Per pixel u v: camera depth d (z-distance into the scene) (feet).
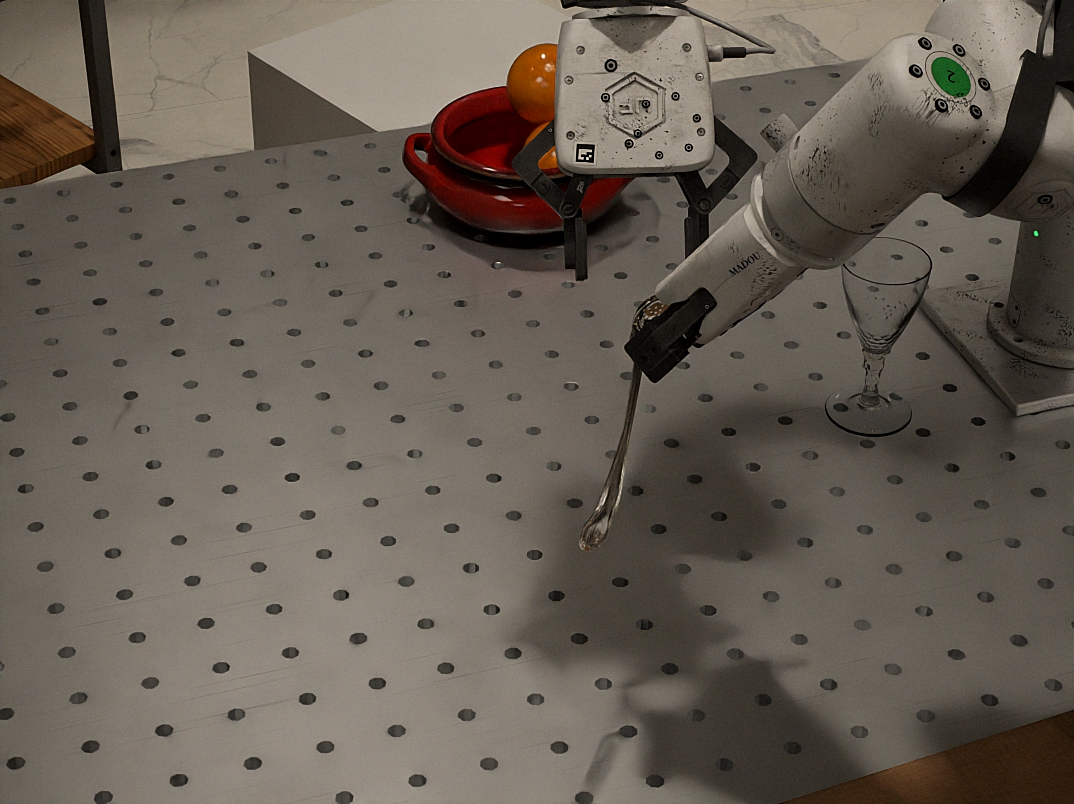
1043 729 5.036
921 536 5.620
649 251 6.724
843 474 5.828
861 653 5.258
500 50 9.125
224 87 12.792
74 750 4.962
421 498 5.722
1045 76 4.040
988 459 5.889
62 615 5.333
